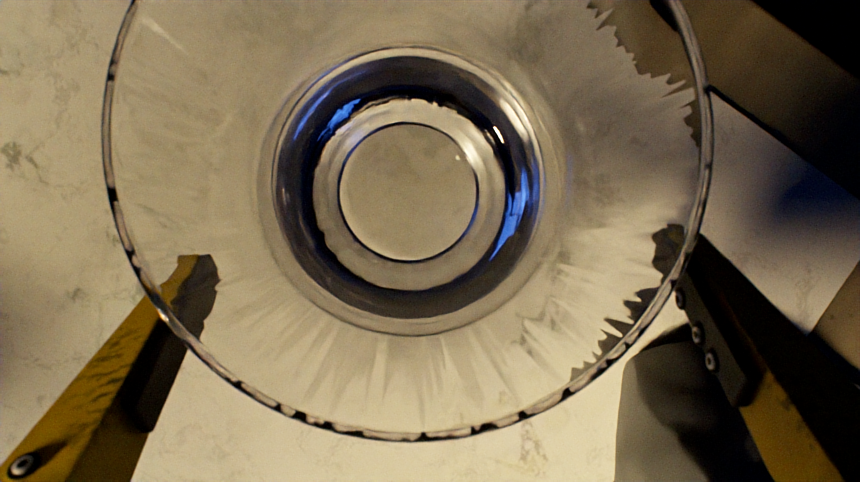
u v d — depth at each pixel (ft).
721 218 0.581
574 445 0.577
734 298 0.264
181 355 0.291
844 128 0.595
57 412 0.238
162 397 0.270
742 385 0.239
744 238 0.582
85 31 0.555
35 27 0.553
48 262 0.555
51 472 0.214
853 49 3.294
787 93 0.592
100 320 0.557
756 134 0.582
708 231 0.581
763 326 0.248
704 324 0.271
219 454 0.562
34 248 0.554
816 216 0.585
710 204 0.580
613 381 0.578
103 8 0.555
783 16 3.276
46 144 0.554
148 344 0.272
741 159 0.581
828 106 0.594
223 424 0.562
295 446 0.565
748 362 0.240
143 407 0.253
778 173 0.583
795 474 0.215
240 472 0.563
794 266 0.584
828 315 0.596
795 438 0.213
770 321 0.250
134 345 0.268
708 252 0.293
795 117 0.593
